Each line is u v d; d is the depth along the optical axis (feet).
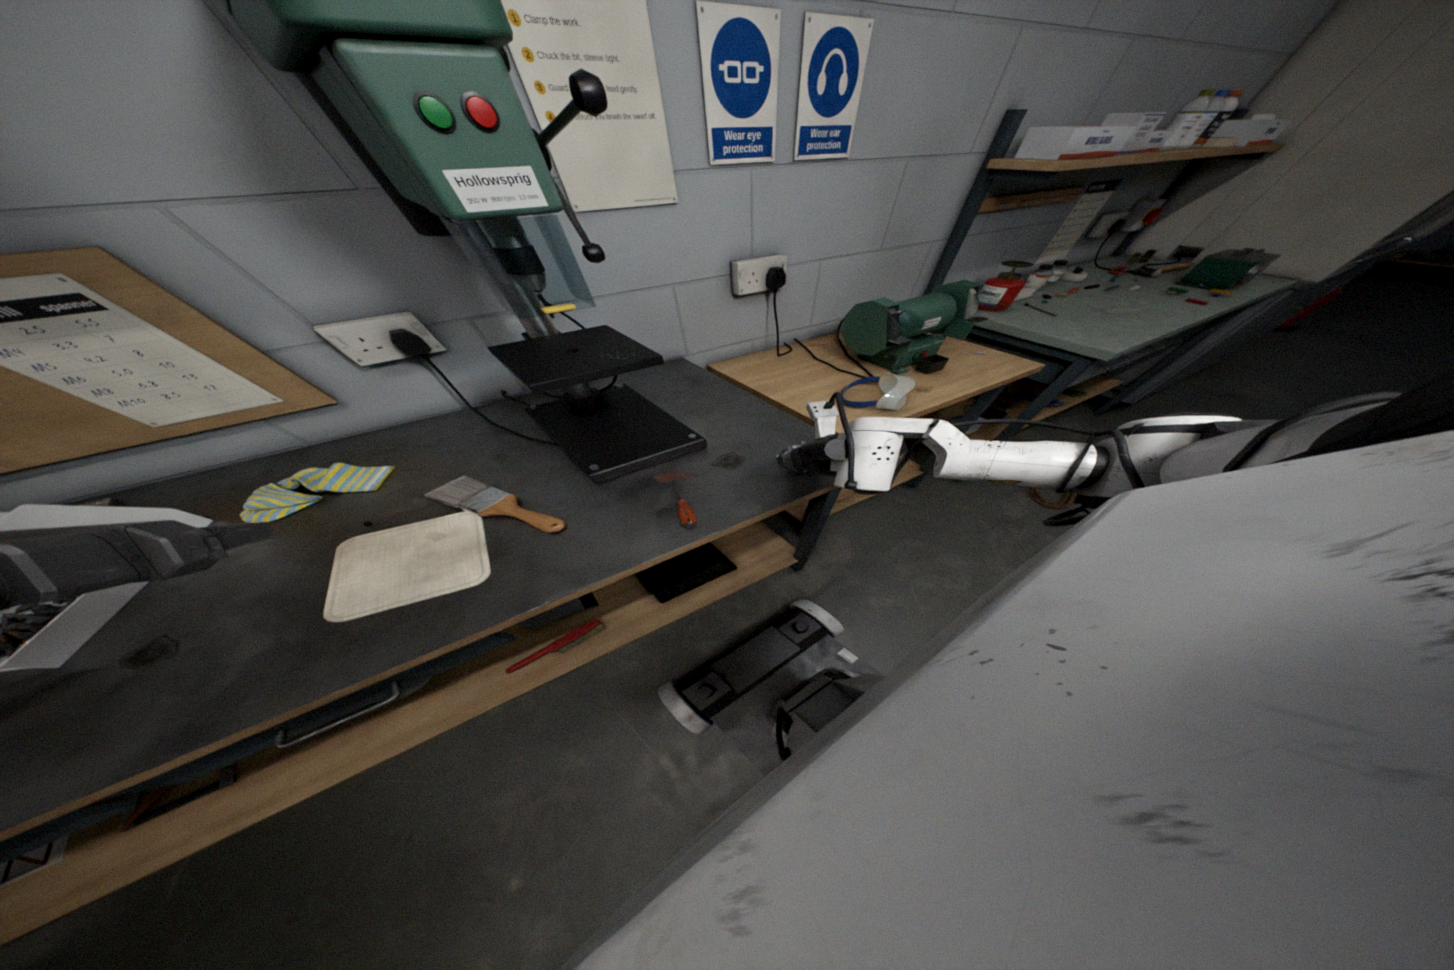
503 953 2.597
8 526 1.430
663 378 3.104
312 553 1.859
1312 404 7.405
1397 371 8.313
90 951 2.625
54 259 1.452
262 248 1.709
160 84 1.298
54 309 1.544
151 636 1.562
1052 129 2.865
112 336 1.677
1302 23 3.609
